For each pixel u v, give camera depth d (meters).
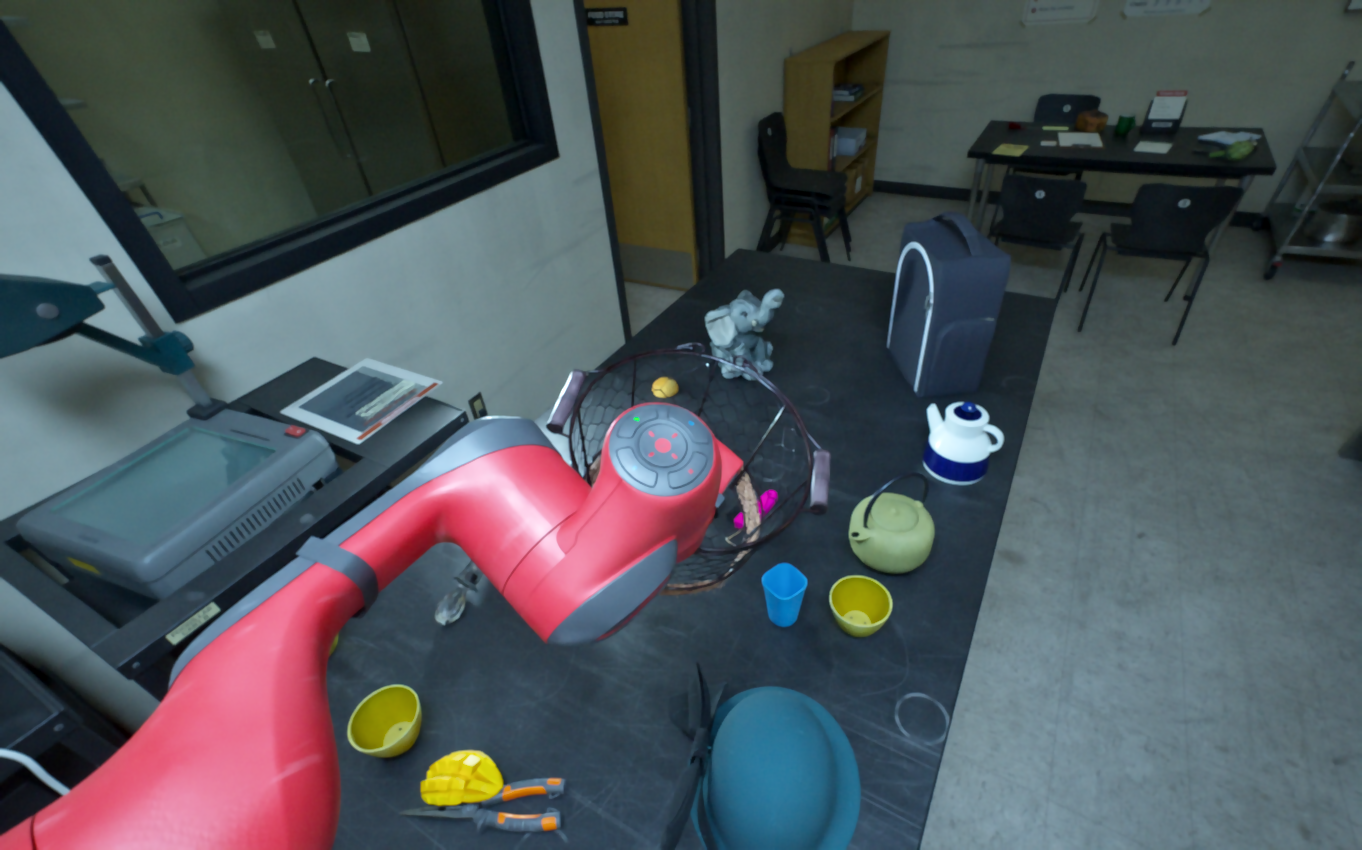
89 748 0.962
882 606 1.060
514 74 2.244
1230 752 1.723
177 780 0.268
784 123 3.972
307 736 0.303
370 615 1.165
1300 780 1.667
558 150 2.432
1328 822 1.596
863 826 0.841
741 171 3.835
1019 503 2.475
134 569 1.081
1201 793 1.650
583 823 0.866
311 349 1.804
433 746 0.964
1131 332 3.388
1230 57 3.906
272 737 0.291
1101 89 4.269
